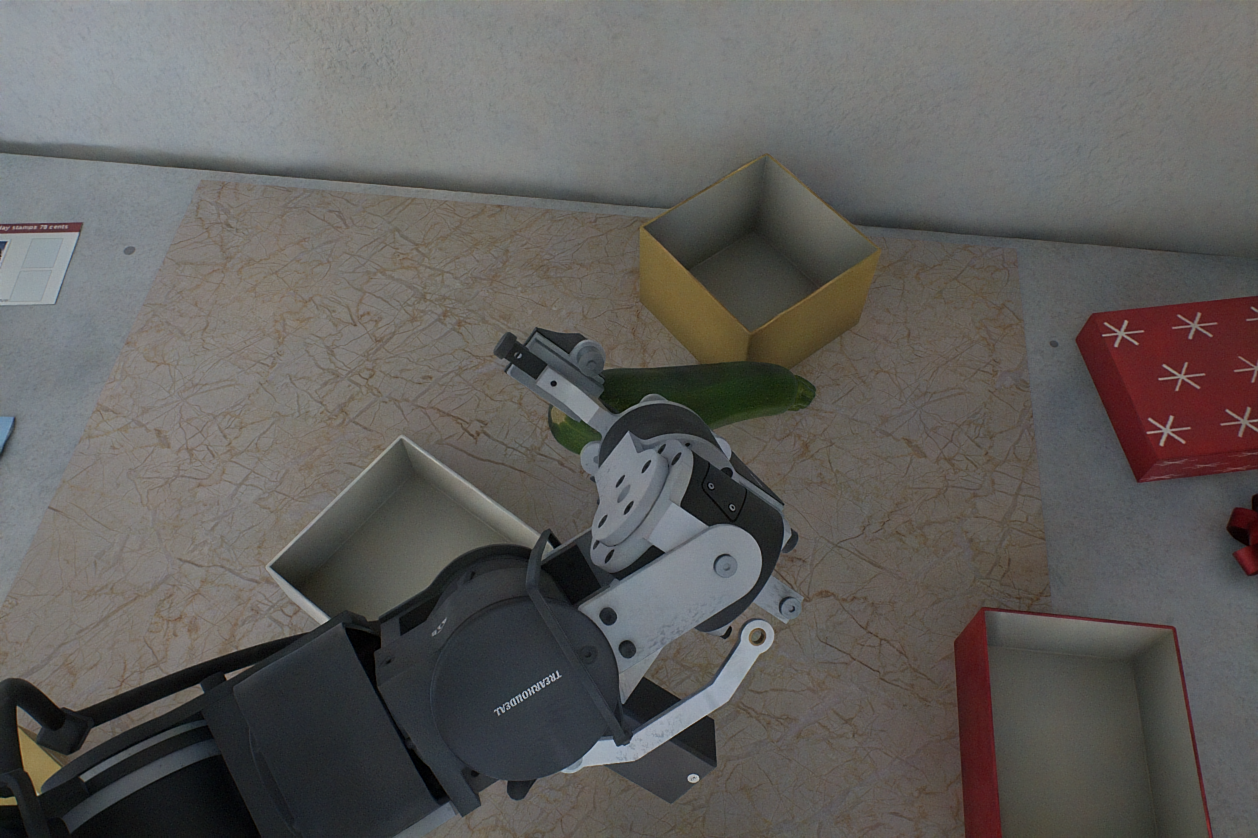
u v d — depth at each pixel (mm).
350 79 790
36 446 727
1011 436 719
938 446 716
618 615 348
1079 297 785
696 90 757
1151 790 589
